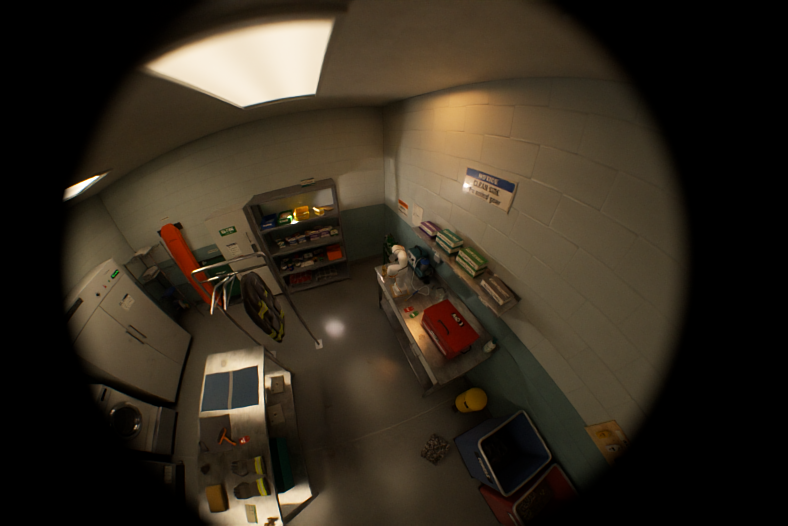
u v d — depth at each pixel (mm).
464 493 812
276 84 705
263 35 261
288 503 681
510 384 1124
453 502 760
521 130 685
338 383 1869
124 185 1101
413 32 350
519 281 990
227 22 148
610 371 406
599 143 361
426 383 1660
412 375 1928
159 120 478
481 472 749
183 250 2000
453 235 1451
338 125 2034
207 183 1776
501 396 1227
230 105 750
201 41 172
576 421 519
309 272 3082
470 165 1135
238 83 531
